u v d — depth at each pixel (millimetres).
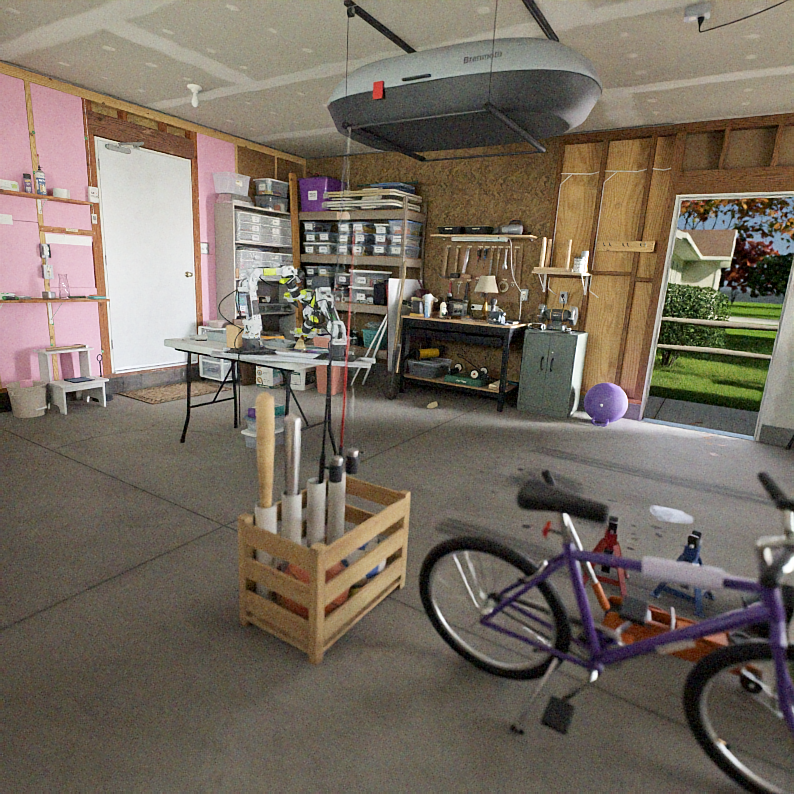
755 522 2894
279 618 1730
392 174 5956
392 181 5971
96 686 1549
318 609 1628
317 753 1371
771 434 4424
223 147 5529
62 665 1622
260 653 1716
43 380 4298
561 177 5061
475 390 5144
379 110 2794
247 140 5696
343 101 2911
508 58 2412
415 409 4964
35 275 4229
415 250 5961
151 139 4855
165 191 5057
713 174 4341
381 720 1482
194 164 5273
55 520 2514
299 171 6532
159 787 1260
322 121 4898
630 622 1446
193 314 5557
